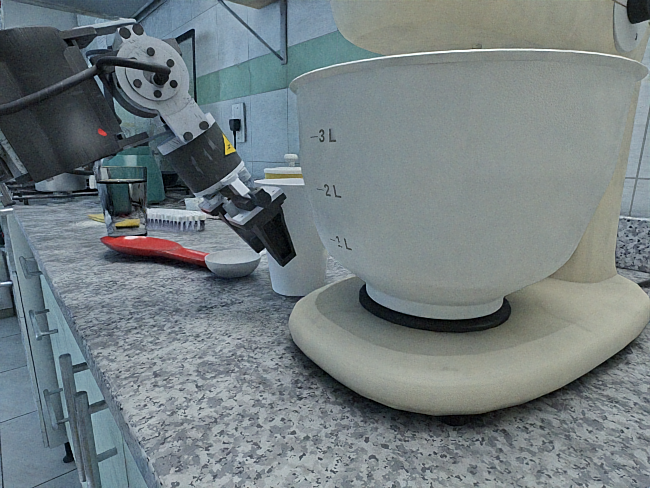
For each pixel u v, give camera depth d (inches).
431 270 8.57
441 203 7.77
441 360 8.80
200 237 27.56
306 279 16.16
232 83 50.37
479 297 9.54
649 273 20.08
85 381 25.72
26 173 10.05
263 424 8.72
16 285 44.35
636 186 20.51
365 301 11.72
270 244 13.96
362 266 9.61
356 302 12.06
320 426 8.67
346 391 9.95
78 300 15.82
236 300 15.96
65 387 17.53
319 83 8.69
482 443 8.20
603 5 10.62
